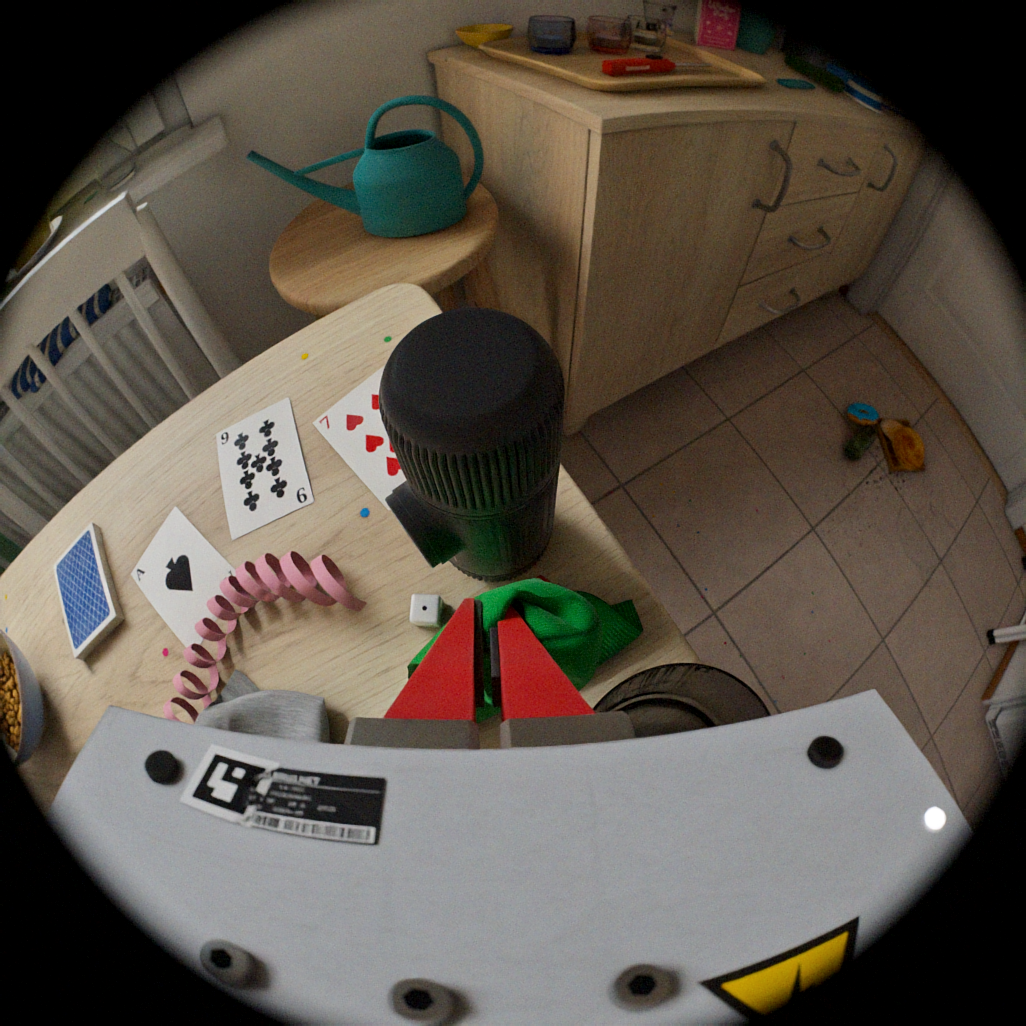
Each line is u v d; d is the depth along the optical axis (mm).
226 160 526
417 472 164
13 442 519
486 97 522
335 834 50
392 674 264
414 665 180
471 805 57
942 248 913
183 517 301
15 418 491
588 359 809
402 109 621
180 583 283
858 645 952
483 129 588
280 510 301
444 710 92
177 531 297
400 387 144
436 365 146
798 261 894
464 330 151
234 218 628
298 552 291
